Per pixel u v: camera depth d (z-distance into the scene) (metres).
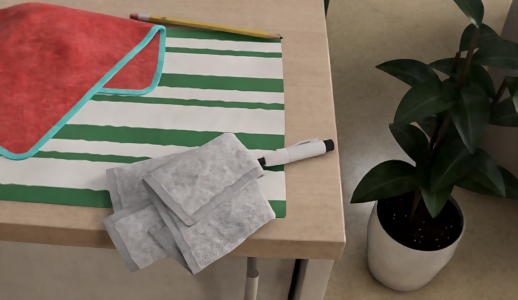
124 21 0.783
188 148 0.679
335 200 0.651
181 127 0.696
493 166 1.190
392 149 1.730
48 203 0.624
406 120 1.074
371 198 1.222
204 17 0.816
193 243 0.601
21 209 0.617
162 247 0.604
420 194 1.311
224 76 0.749
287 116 0.718
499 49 1.075
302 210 0.641
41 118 0.688
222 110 0.716
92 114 0.699
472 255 1.534
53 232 0.615
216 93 0.732
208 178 0.627
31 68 0.727
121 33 0.775
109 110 0.705
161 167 0.633
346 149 1.719
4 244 0.709
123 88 0.724
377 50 1.978
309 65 0.772
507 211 1.624
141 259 0.602
